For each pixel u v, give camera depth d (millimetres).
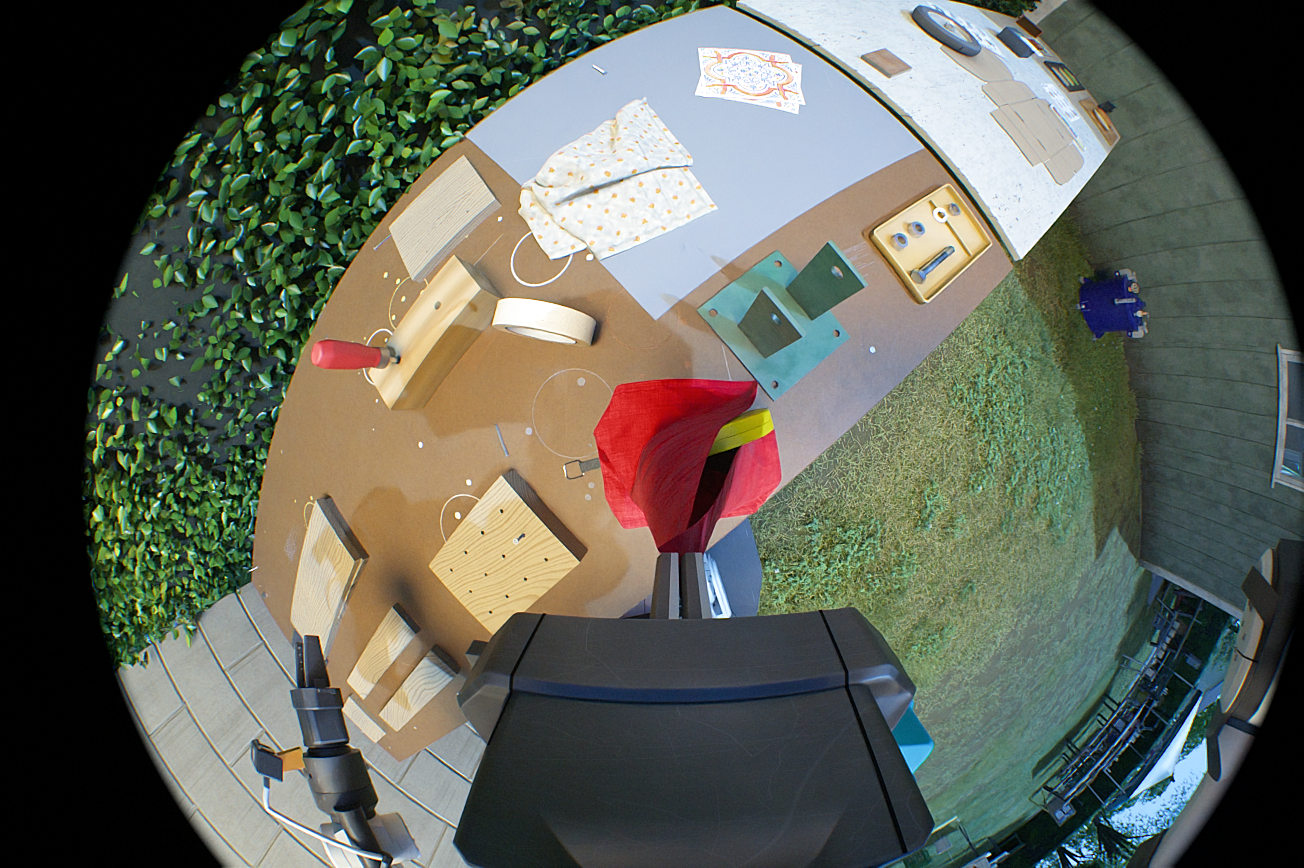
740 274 372
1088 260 948
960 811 2025
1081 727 2052
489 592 402
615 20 249
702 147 329
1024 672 1533
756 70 290
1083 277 963
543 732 50
